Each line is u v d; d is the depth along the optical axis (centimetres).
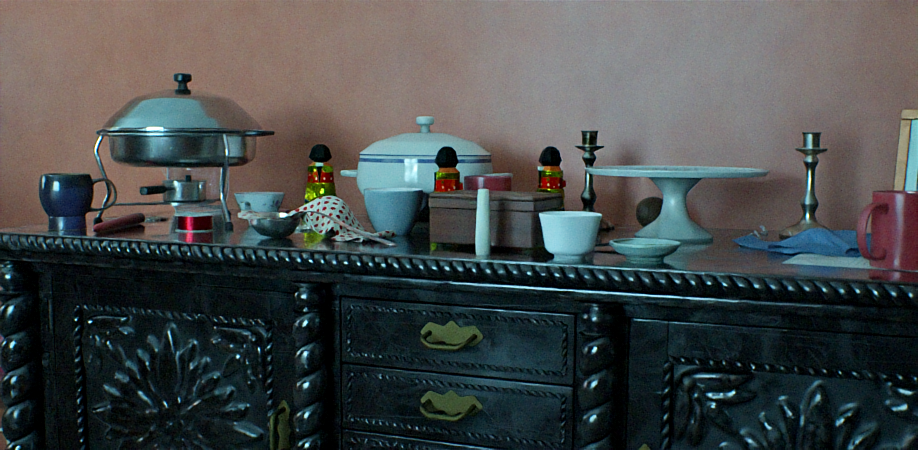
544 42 200.9
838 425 125.2
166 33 235.4
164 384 164.5
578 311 136.5
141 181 242.0
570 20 198.4
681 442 134.0
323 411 150.3
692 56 190.1
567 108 200.3
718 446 132.1
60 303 172.2
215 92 231.6
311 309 148.3
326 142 221.7
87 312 171.2
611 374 132.3
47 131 252.0
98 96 244.8
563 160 201.5
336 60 218.9
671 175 149.0
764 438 129.2
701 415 131.6
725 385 130.0
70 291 171.1
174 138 173.2
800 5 181.8
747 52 186.2
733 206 189.7
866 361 123.3
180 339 164.0
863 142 179.8
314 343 148.9
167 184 184.0
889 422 123.7
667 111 192.8
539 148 203.2
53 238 162.7
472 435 144.2
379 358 148.9
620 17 194.6
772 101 185.2
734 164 188.9
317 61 220.7
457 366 144.2
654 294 127.5
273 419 153.1
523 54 202.7
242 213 159.8
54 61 249.2
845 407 125.5
